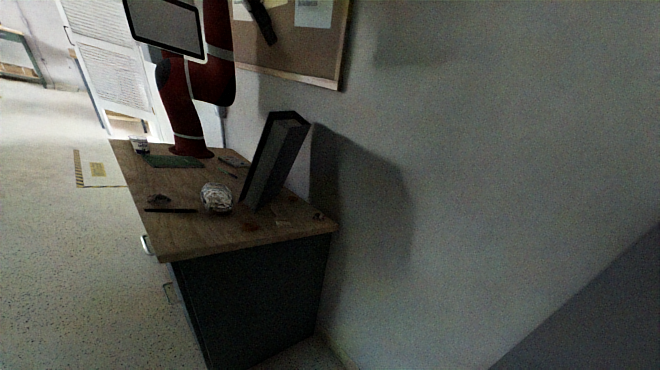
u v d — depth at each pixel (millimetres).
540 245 465
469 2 435
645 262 279
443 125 531
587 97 365
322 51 709
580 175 396
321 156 874
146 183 810
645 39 314
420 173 605
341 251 957
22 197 1760
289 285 939
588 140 378
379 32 575
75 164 2393
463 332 651
